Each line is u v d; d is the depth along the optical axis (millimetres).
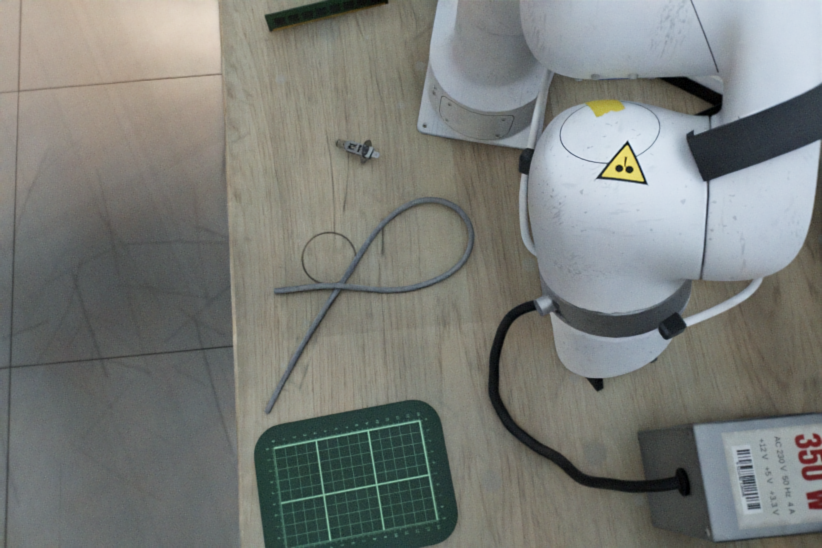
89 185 1653
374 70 834
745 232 327
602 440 740
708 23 308
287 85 831
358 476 730
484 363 758
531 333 765
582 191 337
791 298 772
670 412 746
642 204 331
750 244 329
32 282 1603
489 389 741
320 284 767
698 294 773
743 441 593
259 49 841
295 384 754
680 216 331
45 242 1623
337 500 725
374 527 719
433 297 774
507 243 787
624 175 331
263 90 829
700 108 822
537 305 408
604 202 335
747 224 325
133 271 1607
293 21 836
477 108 741
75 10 1754
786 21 298
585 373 441
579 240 350
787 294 773
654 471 700
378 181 804
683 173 330
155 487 1503
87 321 1580
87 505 1496
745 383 752
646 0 310
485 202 798
